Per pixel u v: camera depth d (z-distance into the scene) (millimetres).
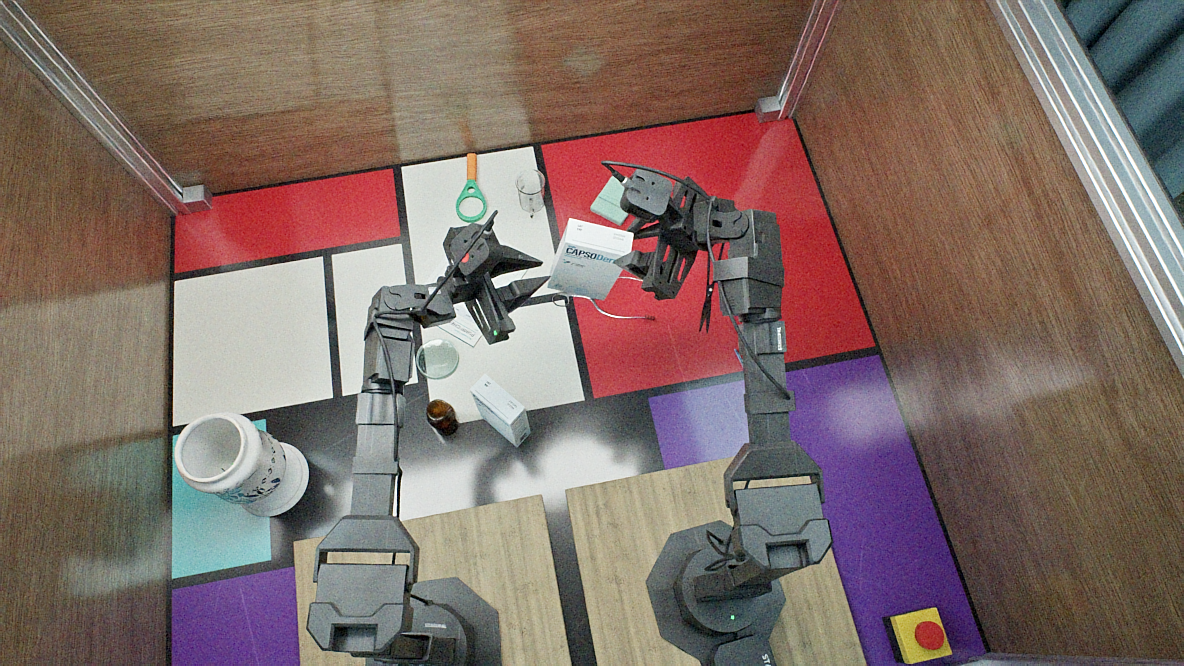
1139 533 810
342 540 755
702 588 1006
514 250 933
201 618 1152
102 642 984
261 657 1133
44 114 1063
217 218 1421
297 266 1384
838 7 1251
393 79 1259
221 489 1023
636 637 1135
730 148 1496
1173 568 772
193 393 1289
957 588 1183
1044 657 994
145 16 1049
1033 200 885
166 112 1225
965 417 1108
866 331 1349
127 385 1162
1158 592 797
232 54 1143
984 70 930
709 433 1274
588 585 1162
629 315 1355
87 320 1084
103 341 1116
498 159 1479
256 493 1100
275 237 1407
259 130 1308
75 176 1117
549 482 1239
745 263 761
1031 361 940
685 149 1493
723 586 982
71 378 1021
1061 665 921
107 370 1113
